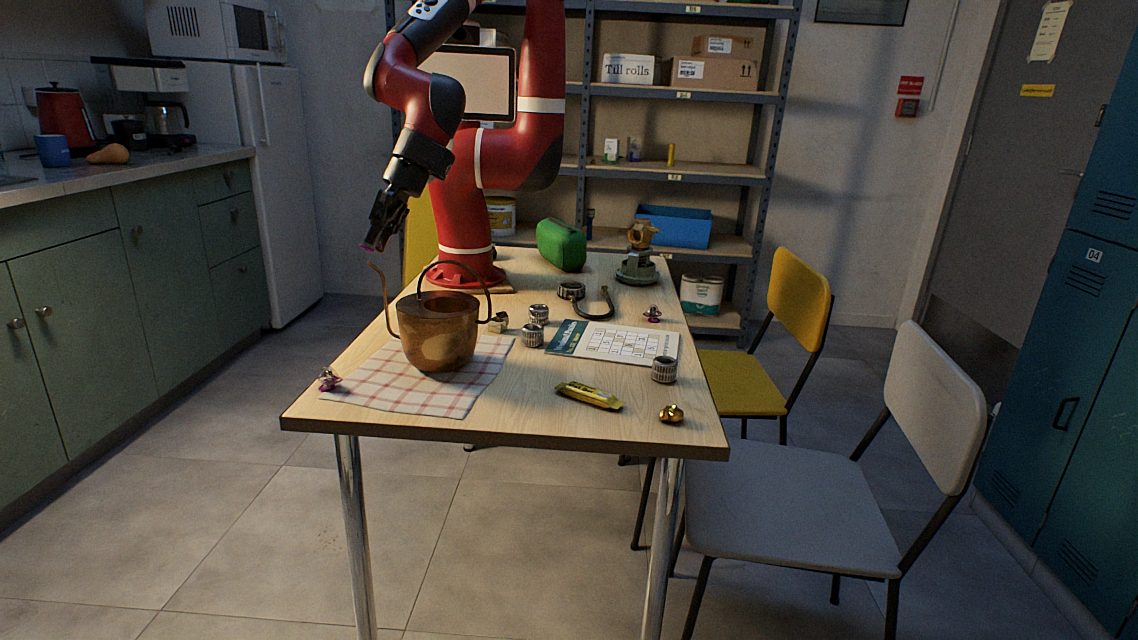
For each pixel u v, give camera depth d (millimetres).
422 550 1695
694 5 2555
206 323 2431
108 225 1911
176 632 1412
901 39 2965
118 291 1968
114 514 1767
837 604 1586
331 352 2848
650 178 2829
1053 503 1622
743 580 1650
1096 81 2186
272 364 2704
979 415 946
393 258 3513
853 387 2777
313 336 3008
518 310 1424
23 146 2219
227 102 2583
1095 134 2175
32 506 1780
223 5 2462
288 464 2031
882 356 3126
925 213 3263
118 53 2631
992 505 1860
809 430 2403
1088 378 1536
